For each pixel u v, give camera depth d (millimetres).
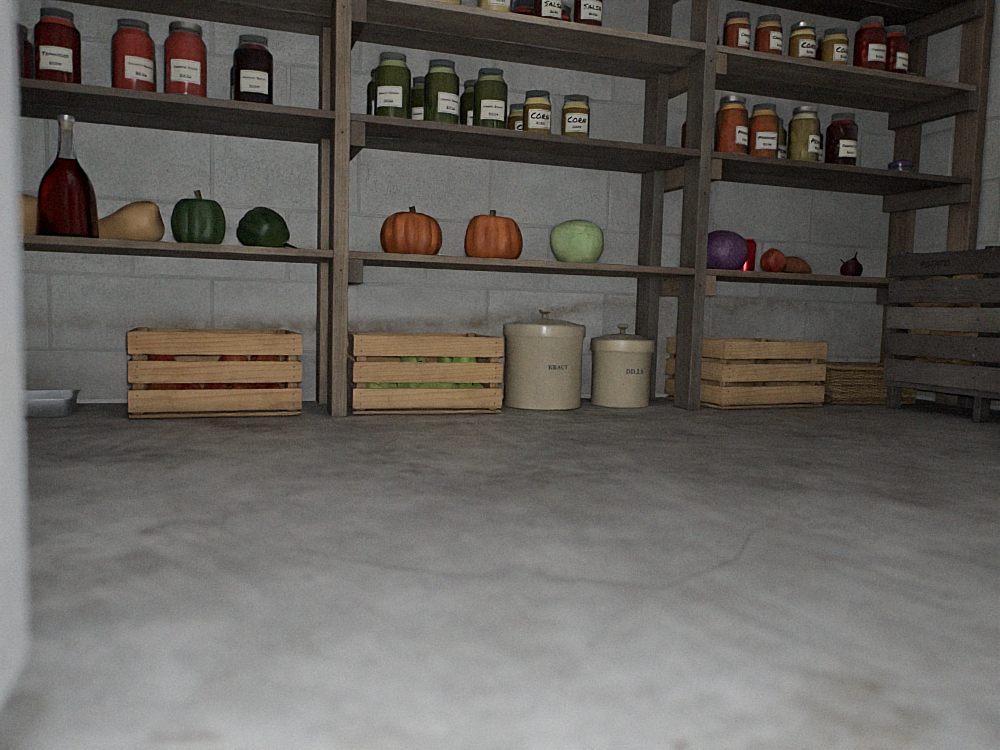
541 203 2567
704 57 2322
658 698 600
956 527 1123
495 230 2234
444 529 1041
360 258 2048
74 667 624
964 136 2714
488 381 2178
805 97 2792
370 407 2095
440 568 885
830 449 1763
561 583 847
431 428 1907
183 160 2215
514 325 2318
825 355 2565
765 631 733
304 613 745
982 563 959
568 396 2326
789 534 1063
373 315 2423
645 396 2444
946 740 551
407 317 2455
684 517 1137
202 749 514
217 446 1592
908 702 604
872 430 2084
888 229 3028
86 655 645
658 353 2756
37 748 510
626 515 1139
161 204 2206
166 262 2223
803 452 1714
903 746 542
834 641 715
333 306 2034
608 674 637
